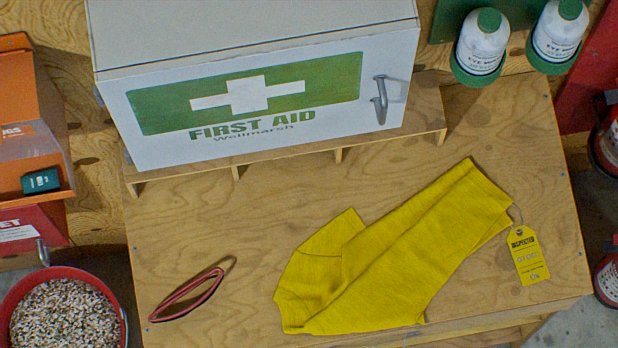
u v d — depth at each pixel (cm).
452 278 243.0
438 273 242.5
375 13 176.0
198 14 176.1
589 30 234.9
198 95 185.8
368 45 178.6
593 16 228.1
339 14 176.0
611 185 341.4
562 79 260.5
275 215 245.7
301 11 176.1
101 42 175.2
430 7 211.3
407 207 245.3
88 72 212.2
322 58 180.2
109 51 175.0
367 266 242.9
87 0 176.7
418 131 237.9
